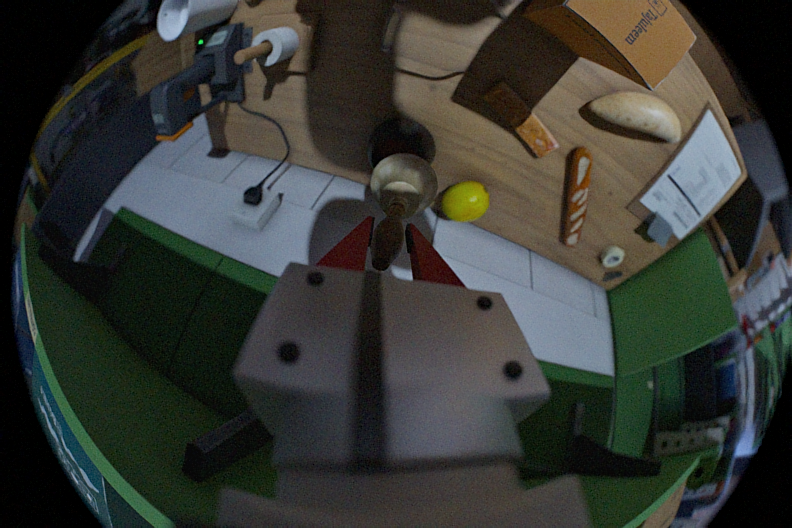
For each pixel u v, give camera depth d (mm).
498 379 61
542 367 405
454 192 406
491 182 418
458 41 222
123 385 100
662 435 327
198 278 321
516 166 374
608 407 393
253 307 331
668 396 461
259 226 388
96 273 195
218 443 102
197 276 321
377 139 337
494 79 259
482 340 73
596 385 414
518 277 506
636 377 455
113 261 249
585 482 210
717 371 378
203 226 373
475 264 490
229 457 116
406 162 257
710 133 110
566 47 174
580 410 363
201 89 302
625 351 443
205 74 221
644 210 323
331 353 57
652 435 364
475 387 58
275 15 183
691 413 408
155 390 152
